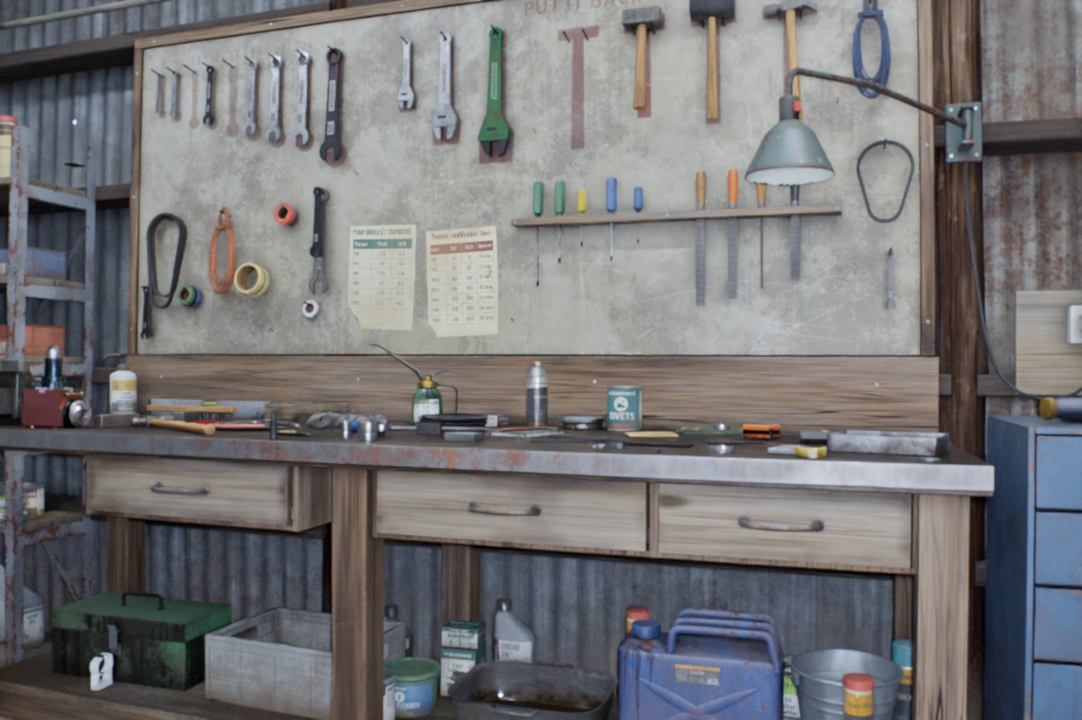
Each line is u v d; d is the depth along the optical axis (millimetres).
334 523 1842
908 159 2119
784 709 1978
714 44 2226
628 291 2325
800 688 1808
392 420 2524
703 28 2274
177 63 2780
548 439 1861
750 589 2388
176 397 2755
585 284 2360
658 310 2300
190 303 2709
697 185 2232
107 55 2946
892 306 2108
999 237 2212
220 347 2711
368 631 1828
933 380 2092
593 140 2360
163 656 2218
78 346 3118
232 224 2705
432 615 2684
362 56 2576
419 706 2061
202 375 2726
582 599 2533
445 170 2489
